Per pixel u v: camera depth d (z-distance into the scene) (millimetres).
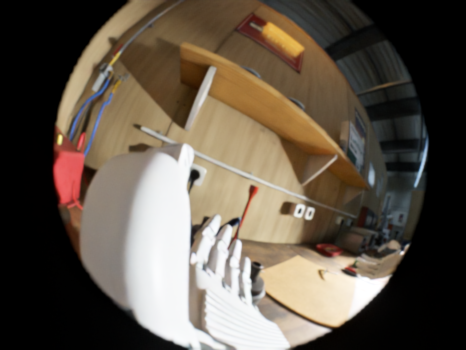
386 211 3161
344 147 687
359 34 1281
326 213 813
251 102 466
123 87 378
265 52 639
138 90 409
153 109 440
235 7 574
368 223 1114
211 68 337
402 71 942
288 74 694
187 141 493
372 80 2227
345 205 942
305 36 828
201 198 509
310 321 108
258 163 602
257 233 598
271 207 627
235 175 562
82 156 170
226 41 552
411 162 3025
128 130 401
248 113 553
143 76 412
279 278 293
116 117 375
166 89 457
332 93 885
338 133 880
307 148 639
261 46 631
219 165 522
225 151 548
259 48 625
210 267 80
